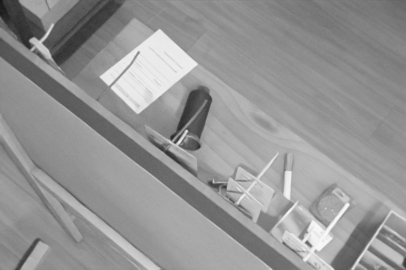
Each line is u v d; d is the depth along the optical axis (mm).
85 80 1860
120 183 1197
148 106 1832
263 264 945
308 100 2740
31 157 1743
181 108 1830
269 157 1778
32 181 1895
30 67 973
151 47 1899
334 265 1673
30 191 2596
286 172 1745
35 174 1795
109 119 910
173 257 1441
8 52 993
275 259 879
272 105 2732
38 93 1074
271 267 927
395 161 2644
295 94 2750
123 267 2489
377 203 1732
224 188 1746
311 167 1768
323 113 2719
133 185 1132
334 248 1689
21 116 1354
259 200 1140
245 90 2757
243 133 1803
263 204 1142
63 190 1779
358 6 2906
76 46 2831
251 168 1766
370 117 2713
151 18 2882
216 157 1777
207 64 2800
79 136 1119
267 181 1753
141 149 907
